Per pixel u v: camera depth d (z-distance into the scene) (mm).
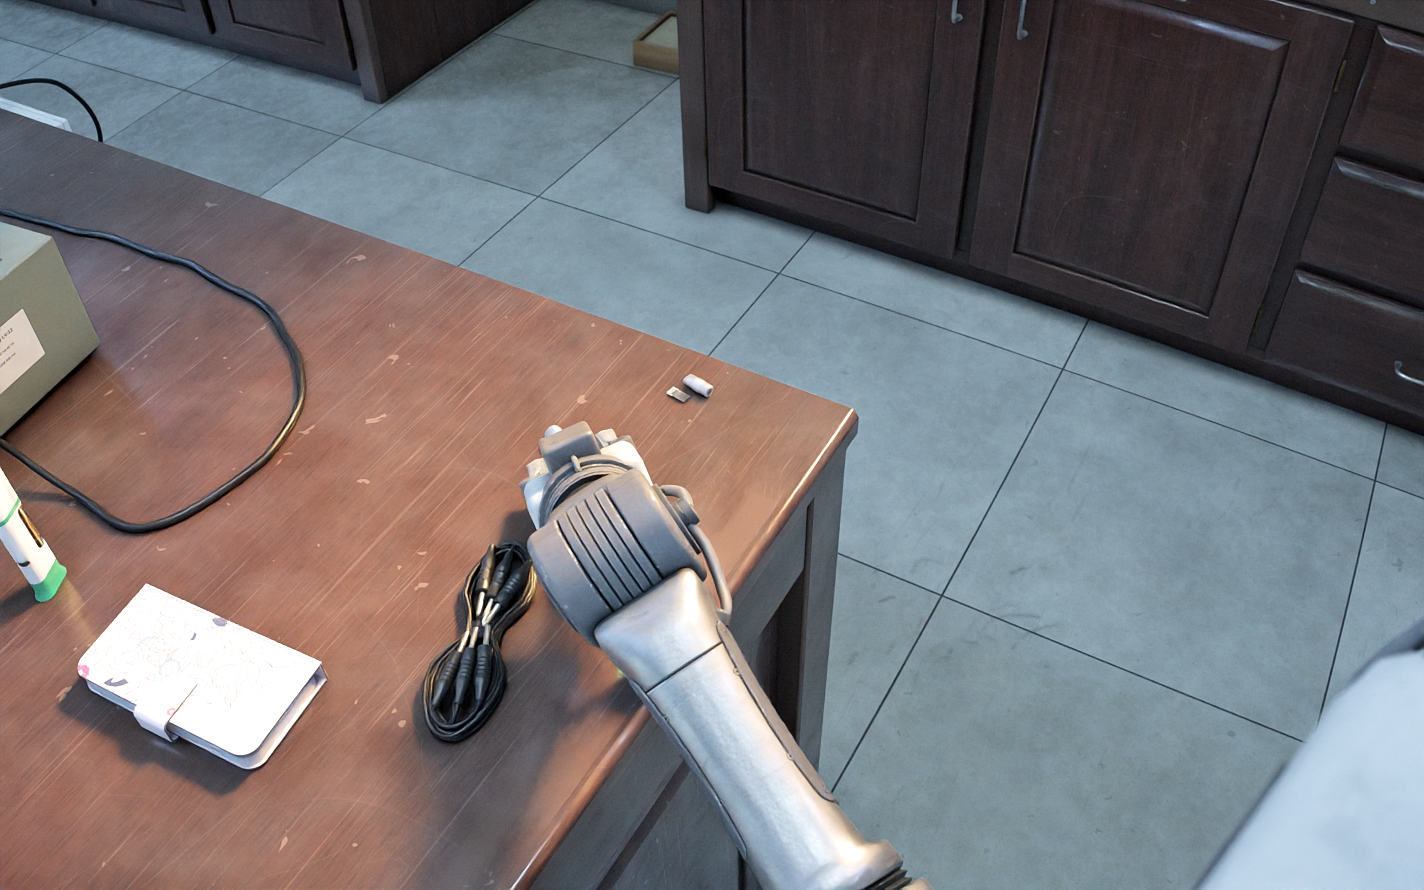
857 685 1778
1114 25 1860
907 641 1831
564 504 662
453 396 928
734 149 2440
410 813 684
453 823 679
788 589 935
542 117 2920
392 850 667
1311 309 1999
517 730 722
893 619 1860
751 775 544
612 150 2804
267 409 923
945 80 2090
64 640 771
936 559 1940
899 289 2420
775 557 875
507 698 738
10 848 664
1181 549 1938
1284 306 2030
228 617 784
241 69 3175
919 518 2001
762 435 891
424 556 818
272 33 3010
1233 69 1803
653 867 948
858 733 1722
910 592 1895
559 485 689
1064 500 2020
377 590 798
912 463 2087
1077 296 2245
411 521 840
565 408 916
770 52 2238
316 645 768
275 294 1024
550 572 590
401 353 965
